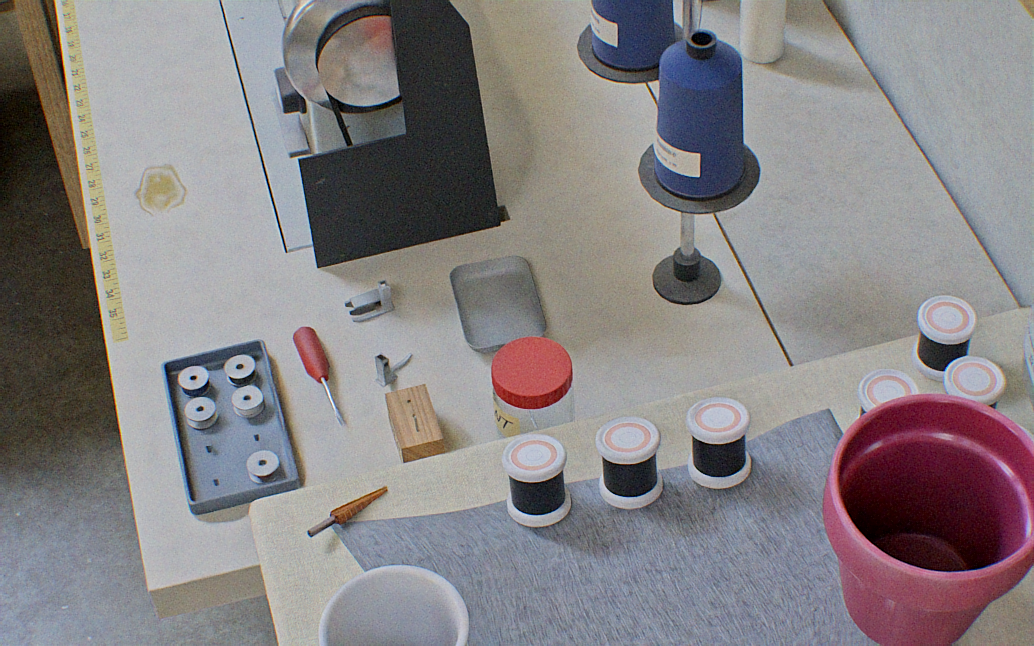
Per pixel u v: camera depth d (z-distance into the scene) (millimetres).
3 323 2707
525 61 1831
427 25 1494
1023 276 1575
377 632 1135
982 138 1592
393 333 1591
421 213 1636
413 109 1551
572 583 1238
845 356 1364
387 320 1602
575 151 1736
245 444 1512
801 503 1269
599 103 1781
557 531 1270
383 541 1268
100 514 2454
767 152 1722
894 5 1715
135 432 1531
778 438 1314
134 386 1566
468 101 1561
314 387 1554
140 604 2351
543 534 1268
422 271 1640
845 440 1137
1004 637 1189
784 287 1603
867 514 1208
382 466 1493
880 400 1274
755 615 1212
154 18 1917
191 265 1661
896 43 1734
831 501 1115
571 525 1272
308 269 1649
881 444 1177
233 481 1486
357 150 1566
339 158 1567
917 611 1119
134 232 1695
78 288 2748
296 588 1249
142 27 1908
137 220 1706
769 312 1584
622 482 1261
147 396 1557
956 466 1187
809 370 1357
